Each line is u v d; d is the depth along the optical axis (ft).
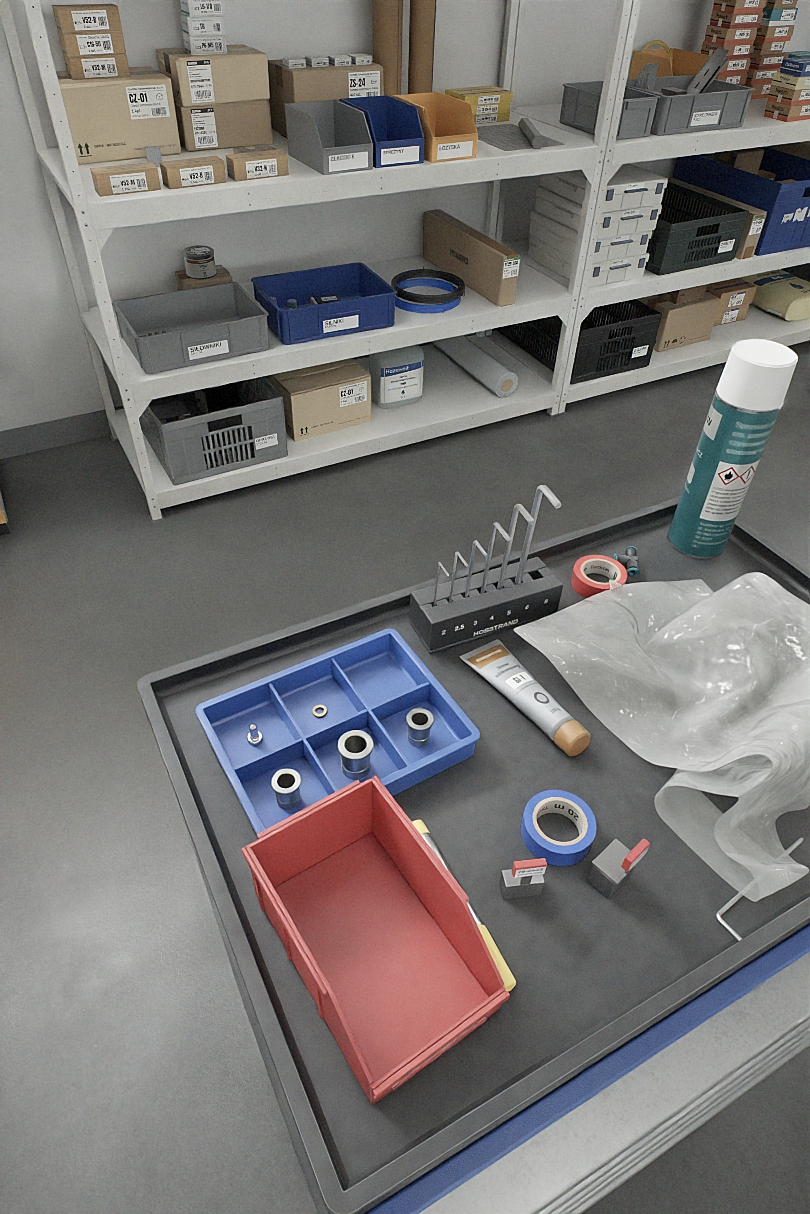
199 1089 4.259
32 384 8.479
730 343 10.817
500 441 9.360
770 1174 4.040
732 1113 4.239
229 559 7.600
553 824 2.072
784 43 9.525
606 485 8.719
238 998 4.612
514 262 8.221
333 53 7.857
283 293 8.211
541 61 8.921
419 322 8.136
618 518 2.999
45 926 4.899
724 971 1.742
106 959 4.759
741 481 2.681
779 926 1.821
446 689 2.413
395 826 1.845
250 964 1.727
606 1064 1.779
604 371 9.887
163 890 5.093
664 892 1.939
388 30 7.576
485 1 8.233
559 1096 1.729
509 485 8.671
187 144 7.124
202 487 8.037
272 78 7.492
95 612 7.004
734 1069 1.793
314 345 7.666
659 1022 1.851
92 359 8.461
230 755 2.194
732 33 9.030
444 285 8.777
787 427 9.784
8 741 5.938
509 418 9.774
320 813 1.822
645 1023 1.658
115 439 9.149
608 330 9.476
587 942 1.841
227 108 7.088
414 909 1.877
